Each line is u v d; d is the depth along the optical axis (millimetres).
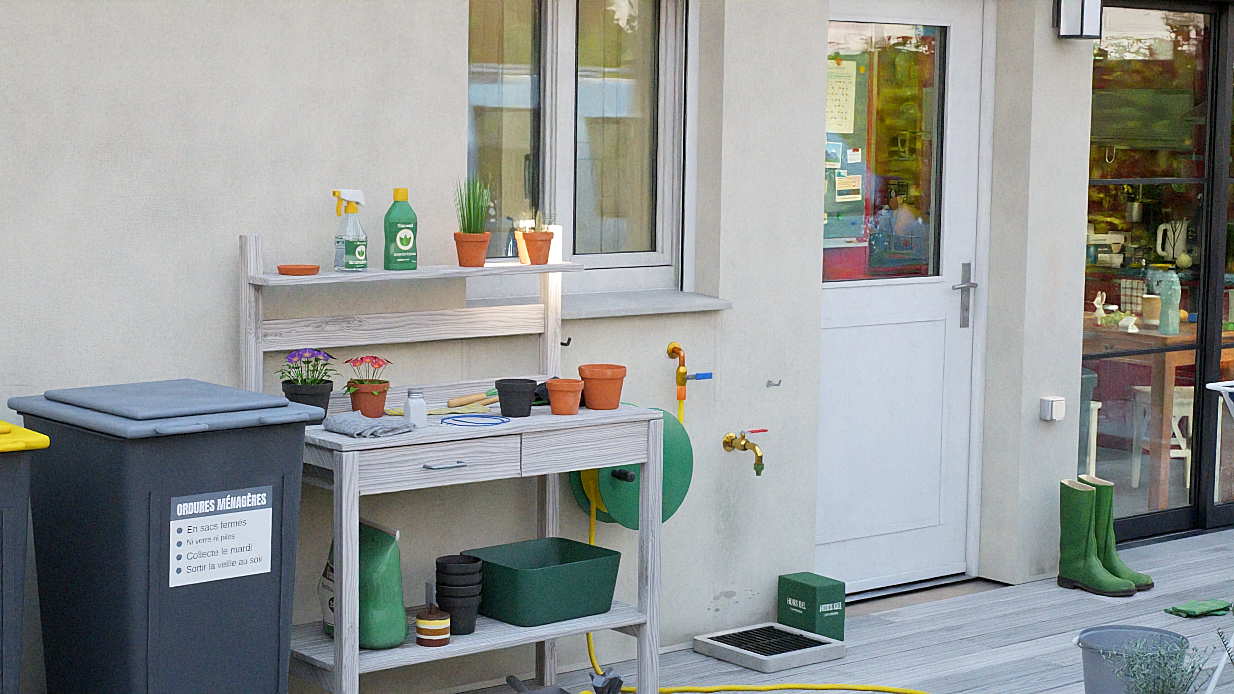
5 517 4418
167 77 5356
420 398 5393
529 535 6210
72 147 5215
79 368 5282
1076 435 7729
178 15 5359
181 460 4685
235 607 4833
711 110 6562
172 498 4682
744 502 6732
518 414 5599
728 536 6703
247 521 4821
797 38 6687
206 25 5410
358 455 5165
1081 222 7634
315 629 5581
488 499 6106
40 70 5145
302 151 5619
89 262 5272
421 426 5396
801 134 6736
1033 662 6525
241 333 5486
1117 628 5897
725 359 6624
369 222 5769
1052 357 7604
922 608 7212
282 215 5600
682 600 6607
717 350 6600
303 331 5582
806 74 6725
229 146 5484
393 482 5249
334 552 5193
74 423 4732
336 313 5731
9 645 4463
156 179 5364
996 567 7655
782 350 6773
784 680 6283
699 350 6554
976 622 7025
